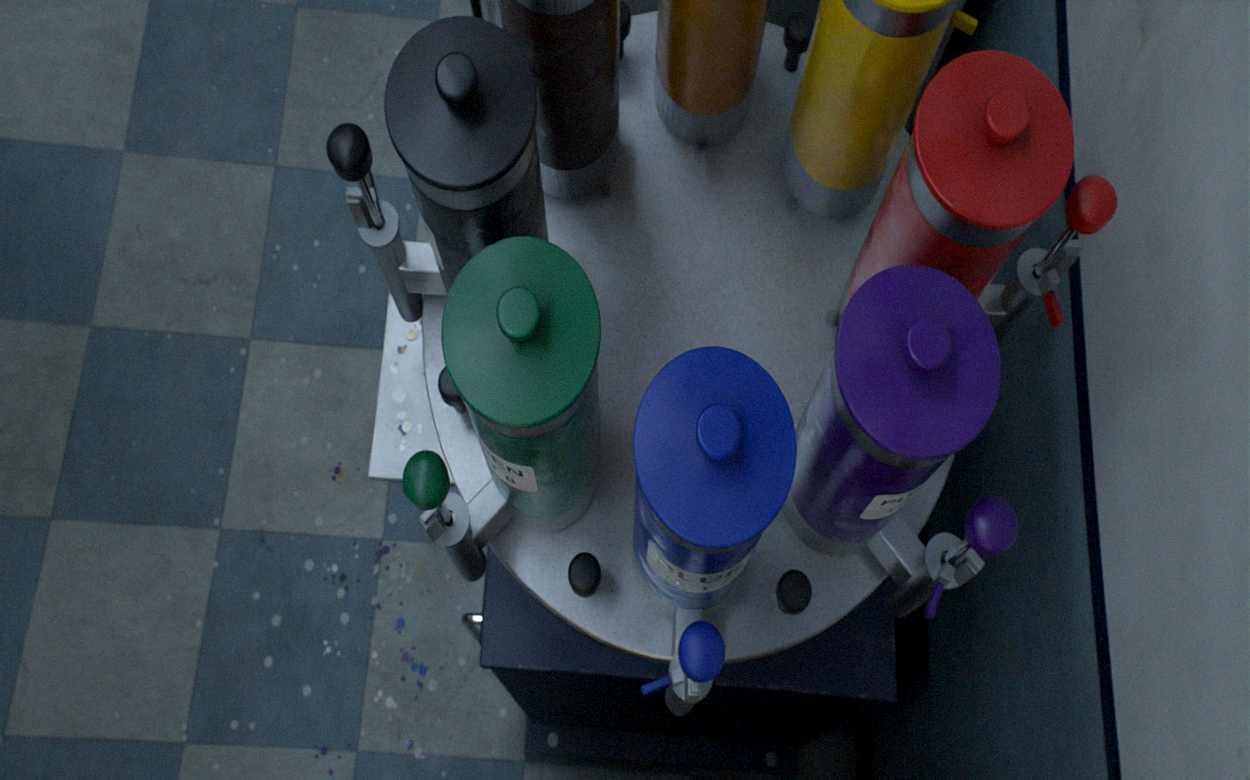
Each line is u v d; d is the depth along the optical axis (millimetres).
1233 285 771
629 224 1046
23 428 1992
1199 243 818
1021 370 1157
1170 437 843
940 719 1391
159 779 1834
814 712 1356
